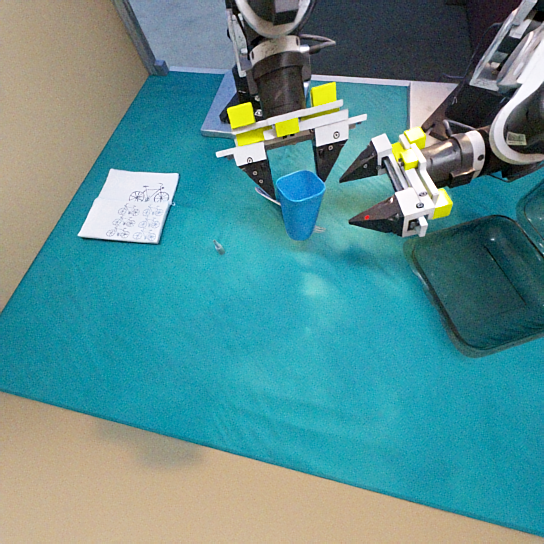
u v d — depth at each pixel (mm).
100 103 535
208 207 481
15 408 326
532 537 274
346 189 478
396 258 418
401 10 2100
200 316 398
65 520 172
